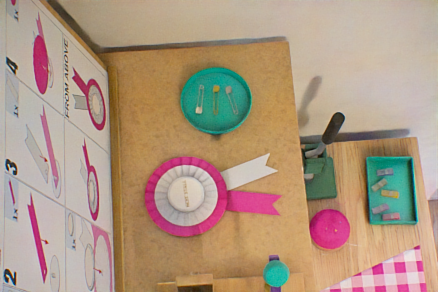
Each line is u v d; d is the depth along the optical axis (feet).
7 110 2.653
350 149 4.870
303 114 4.634
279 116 3.597
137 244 3.417
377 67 4.129
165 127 3.580
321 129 4.872
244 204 3.464
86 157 3.236
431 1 3.552
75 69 3.262
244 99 3.614
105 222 3.329
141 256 3.401
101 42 3.676
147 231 3.434
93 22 3.506
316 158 4.368
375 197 4.771
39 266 2.709
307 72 4.122
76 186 3.098
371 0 3.505
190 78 3.615
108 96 3.583
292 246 3.414
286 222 3.447
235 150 3.547
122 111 3.604
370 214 4.685
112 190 3.448
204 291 3.232
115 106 3.562
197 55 3.689
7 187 2.576
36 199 2.758
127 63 3.677
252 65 3.674
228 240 3.422
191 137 3.566
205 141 3.560
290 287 3.315
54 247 2.838
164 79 3.652
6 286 2.481
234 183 3.492
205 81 3.641
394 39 3.857
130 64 3.675
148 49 3.770
